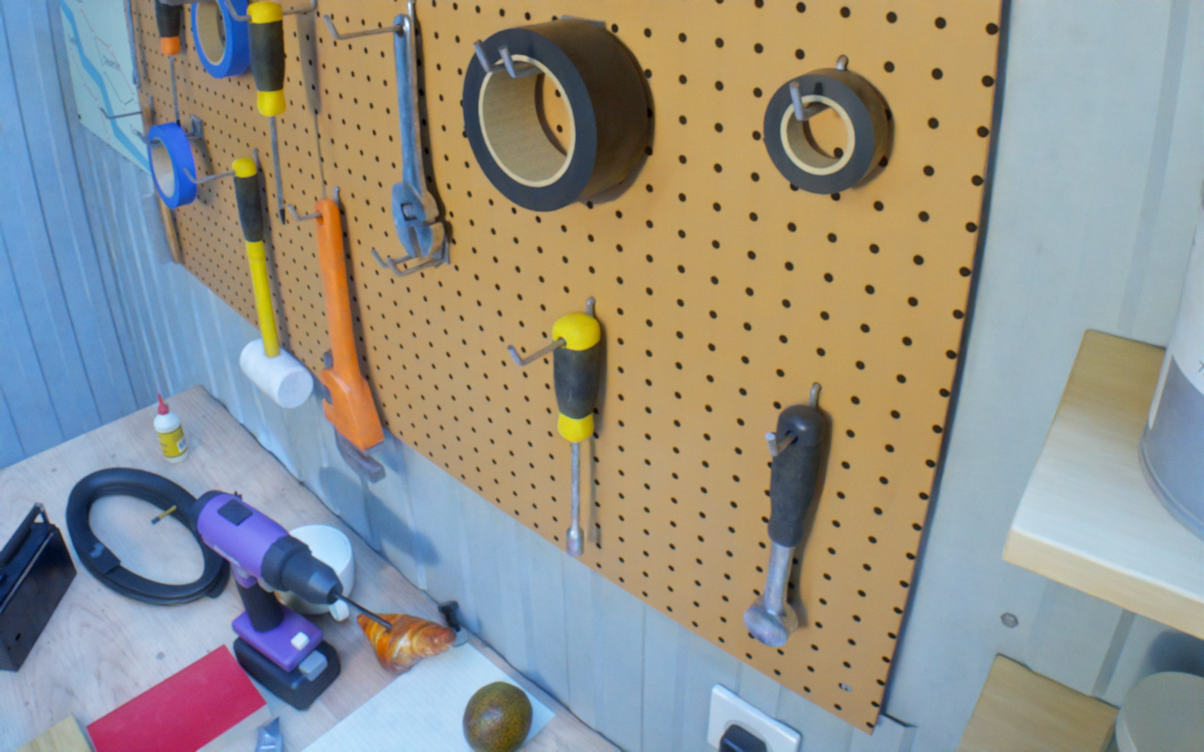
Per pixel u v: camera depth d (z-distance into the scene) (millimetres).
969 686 432
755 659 529
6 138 1519
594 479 615
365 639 860
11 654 768
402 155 667
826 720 519
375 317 803
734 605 533
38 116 1569
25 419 1579
